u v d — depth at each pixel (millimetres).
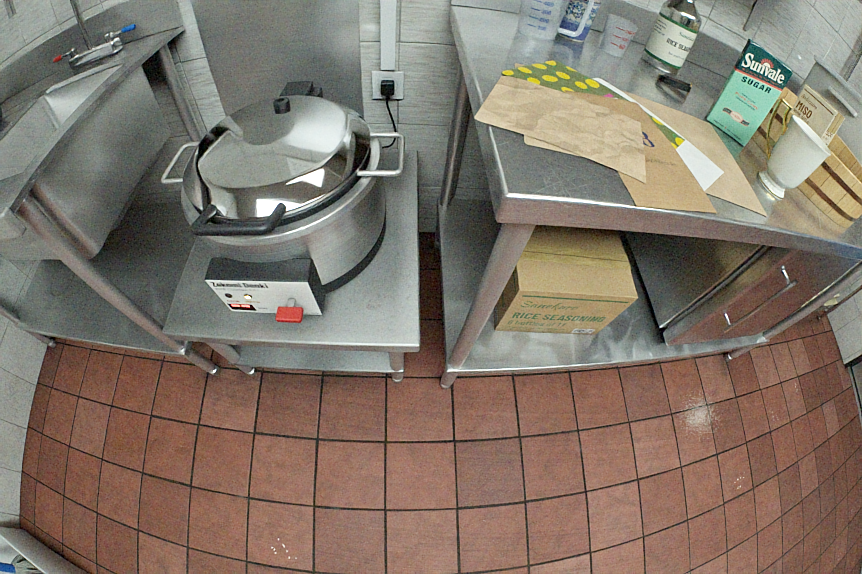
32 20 386
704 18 576
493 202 331
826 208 369
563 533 811
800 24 460
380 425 974
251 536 749
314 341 652
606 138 357
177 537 698
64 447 747
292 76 783
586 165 330
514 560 768
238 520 768
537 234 805
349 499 847
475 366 851
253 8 607
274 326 661
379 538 792
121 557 602
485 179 1140
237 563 693
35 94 480
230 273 538
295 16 644
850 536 511
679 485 871
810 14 412
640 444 960
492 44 499
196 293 684
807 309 737
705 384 1079
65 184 395
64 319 790
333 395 1013
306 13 641
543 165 321
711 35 611
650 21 609
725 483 856
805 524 670
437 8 658
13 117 423
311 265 561
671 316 844
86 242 468
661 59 541
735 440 945
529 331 904
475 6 635
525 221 322
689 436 967
